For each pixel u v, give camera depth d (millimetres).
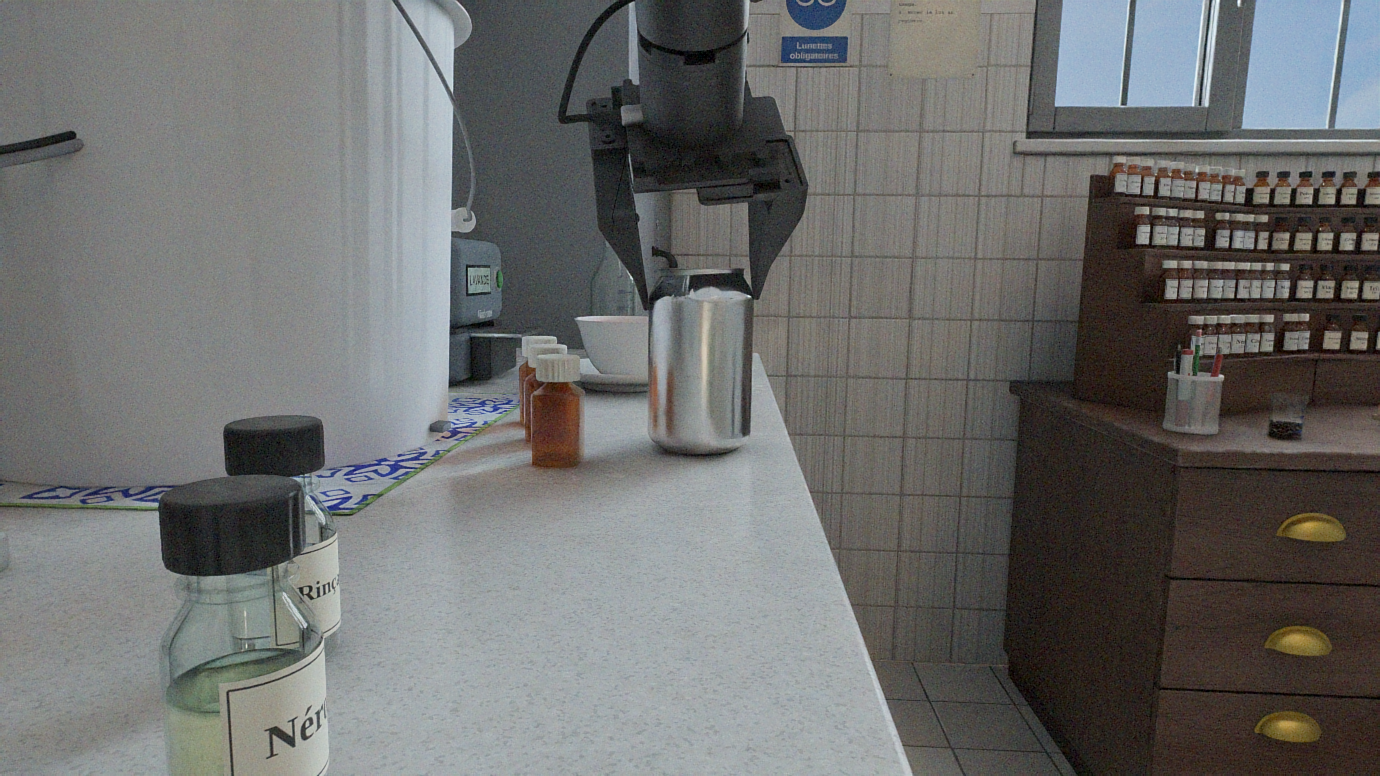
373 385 481
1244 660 1386
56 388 414
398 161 478
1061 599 1801
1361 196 1971
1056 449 1844
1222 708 1399
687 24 401
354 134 450
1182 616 1381
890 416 2134
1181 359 1452
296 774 168
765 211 478
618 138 493
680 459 508
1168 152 1991
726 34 411
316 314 448
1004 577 2177
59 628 263
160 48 393
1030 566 1985
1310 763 1404
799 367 2129
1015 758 1789
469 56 1191
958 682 2115
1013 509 2109
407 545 345
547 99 1193
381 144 466
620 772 192
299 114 427
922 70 2012
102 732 206
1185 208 1809
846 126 2041
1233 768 1412
